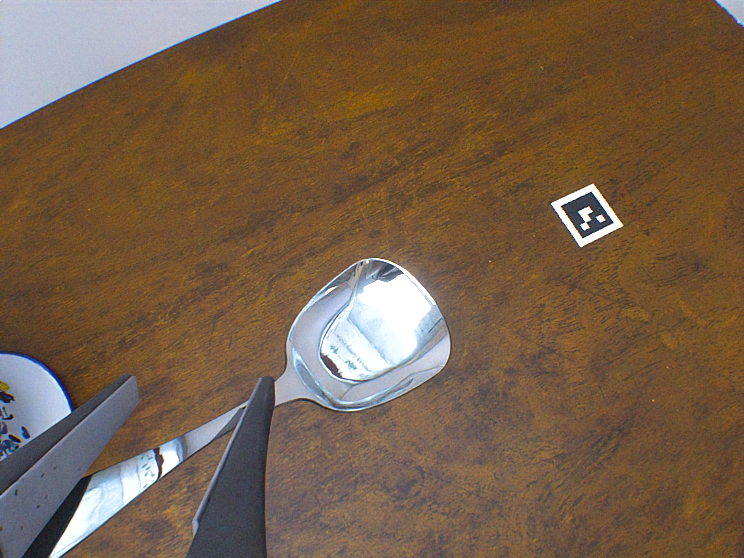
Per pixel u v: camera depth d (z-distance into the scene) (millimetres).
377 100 505
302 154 483
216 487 92
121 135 500
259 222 458
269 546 362
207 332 422
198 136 495
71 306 434
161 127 501
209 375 409
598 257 437
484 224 451
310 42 537
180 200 469
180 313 429
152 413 399
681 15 544
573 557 352
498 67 517
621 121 489
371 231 452
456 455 382
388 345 191
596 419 388
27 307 435
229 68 527
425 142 485
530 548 356
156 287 438
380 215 457
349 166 477
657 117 491
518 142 482
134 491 121
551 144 481
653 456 376
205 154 487
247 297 433
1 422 332
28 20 428
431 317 192
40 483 96
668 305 419
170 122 503
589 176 467
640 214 451
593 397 394
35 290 441
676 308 418
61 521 110
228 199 468
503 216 454
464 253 442
